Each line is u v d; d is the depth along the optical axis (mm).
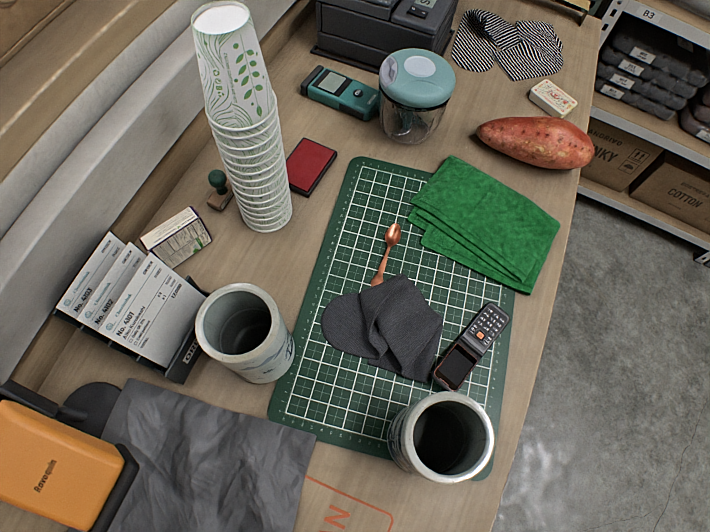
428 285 604
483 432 401
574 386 1437
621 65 1210
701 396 1427
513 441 520
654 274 1642
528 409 1399
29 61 171
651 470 1313
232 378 541
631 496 1276
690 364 1480
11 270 390
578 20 910
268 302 439
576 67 832
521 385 551
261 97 410
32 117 165
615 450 1343
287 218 639
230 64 361
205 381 537
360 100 718
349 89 728
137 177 526
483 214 640
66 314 472
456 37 846
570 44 866
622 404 1412
